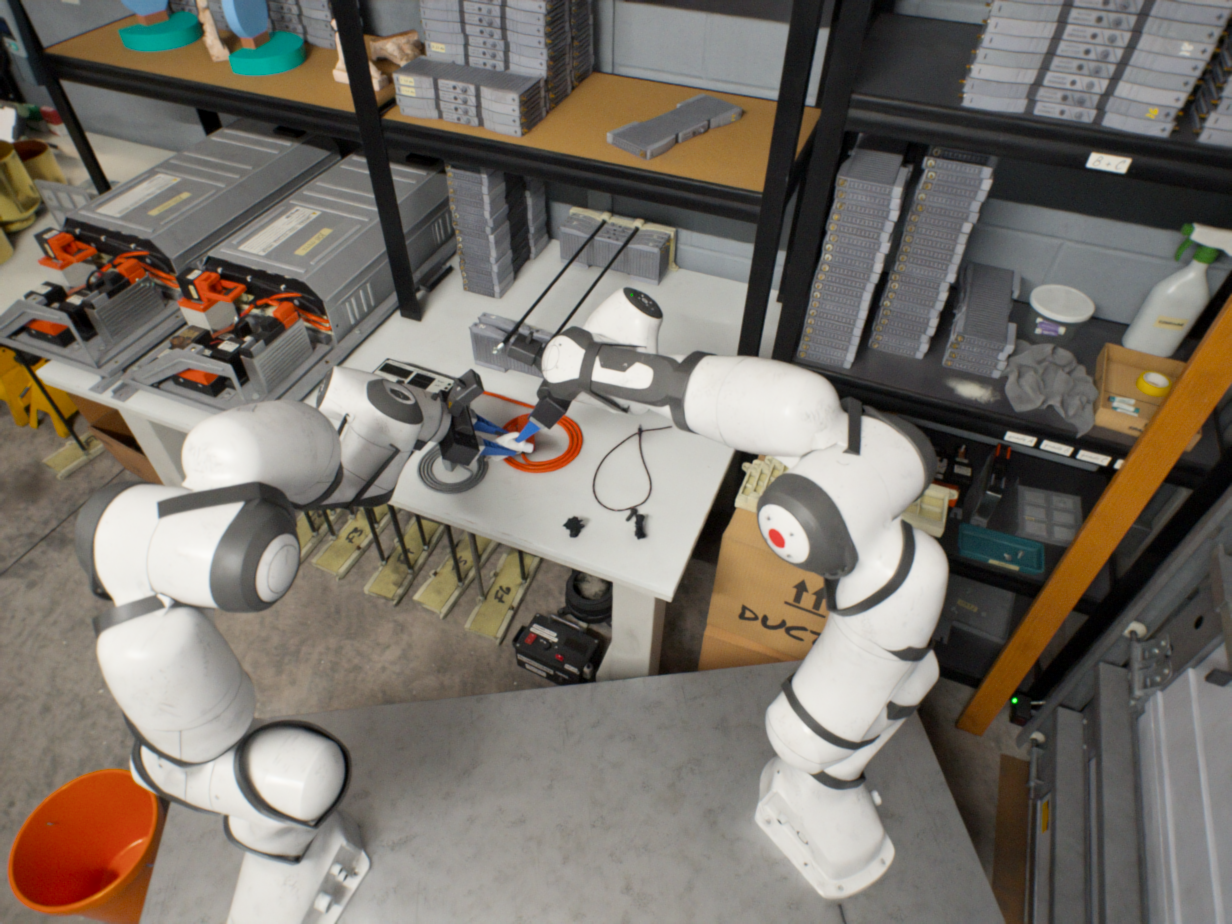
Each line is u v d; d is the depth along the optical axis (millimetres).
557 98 1553
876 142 1350
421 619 2157
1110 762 1417
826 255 1363
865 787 1168
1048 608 1610
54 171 2222
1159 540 1452
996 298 1530
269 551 738
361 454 1098
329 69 1687
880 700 901
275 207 1833
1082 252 1625
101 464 2559
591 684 1378
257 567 728
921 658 870
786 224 1838
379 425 1087
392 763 1279
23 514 2410
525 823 1214
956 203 1303
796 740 933
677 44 1660
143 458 2270
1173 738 1321
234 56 1644
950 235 1342
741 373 864
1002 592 2110
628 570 1348
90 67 1713
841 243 1337
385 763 1278
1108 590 1639
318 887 1083
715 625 1727
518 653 2000
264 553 734
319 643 2103
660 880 1159
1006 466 1733
